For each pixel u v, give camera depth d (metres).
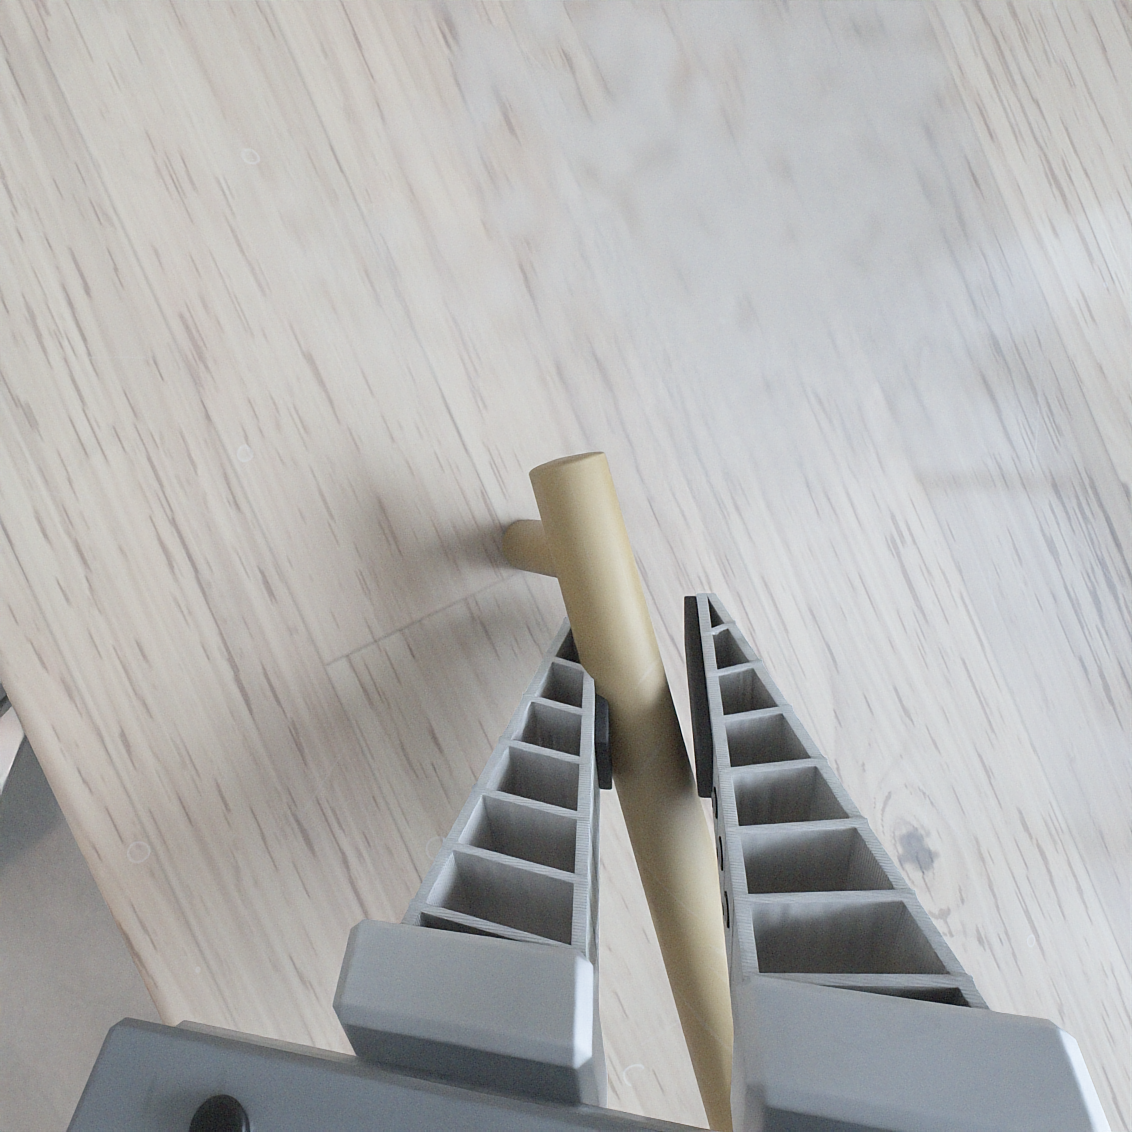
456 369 0.162
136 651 0.154
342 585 0.159
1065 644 0.177
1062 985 0.176
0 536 0.152
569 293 0.165
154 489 0.155
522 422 0.164
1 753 0.889
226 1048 0.092
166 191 0.156
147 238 0.156
